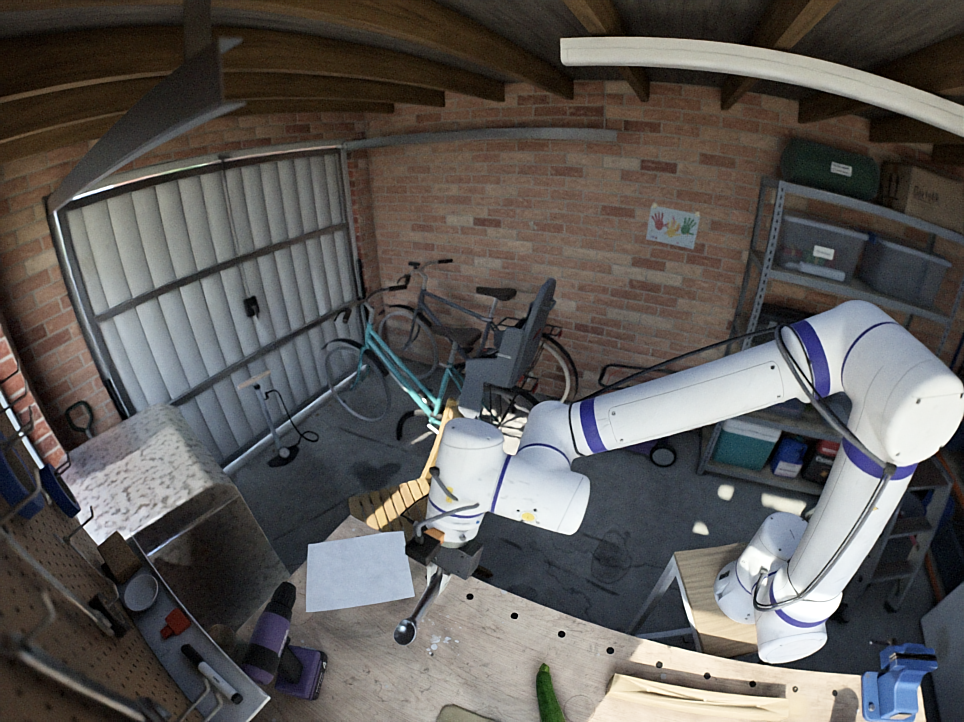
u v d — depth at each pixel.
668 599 1.540
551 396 3.079
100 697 0.129
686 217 2.053
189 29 0.239
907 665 0.362
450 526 0.592
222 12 0.632
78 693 0.125
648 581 1.644
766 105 1.555
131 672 0.244
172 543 0.919
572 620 0.782
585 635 0.745
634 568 1.720
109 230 1.416
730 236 1.972
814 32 0.619
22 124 0.540
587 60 0.820
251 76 1.211
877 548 1.086
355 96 1.727
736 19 0.720
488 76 1.955
